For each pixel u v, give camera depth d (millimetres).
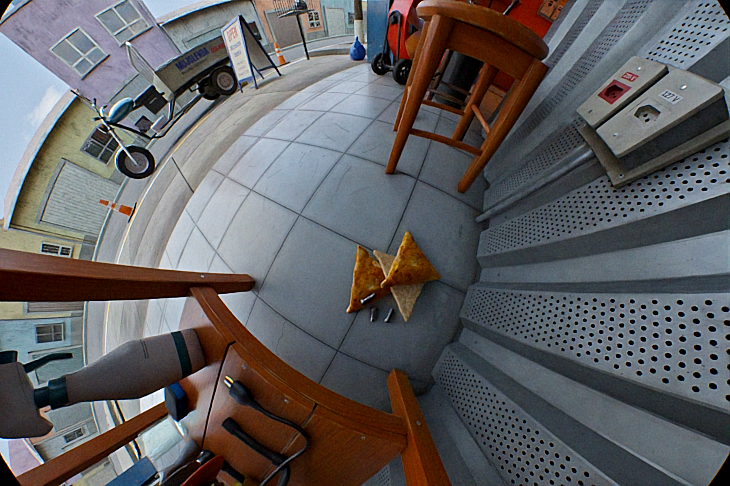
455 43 94
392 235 398
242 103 843
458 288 349
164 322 279
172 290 120
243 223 421
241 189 468
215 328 136
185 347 94
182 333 104
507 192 288
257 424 87
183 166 611
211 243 401
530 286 159
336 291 357
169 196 521
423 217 412
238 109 795
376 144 507
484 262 325
